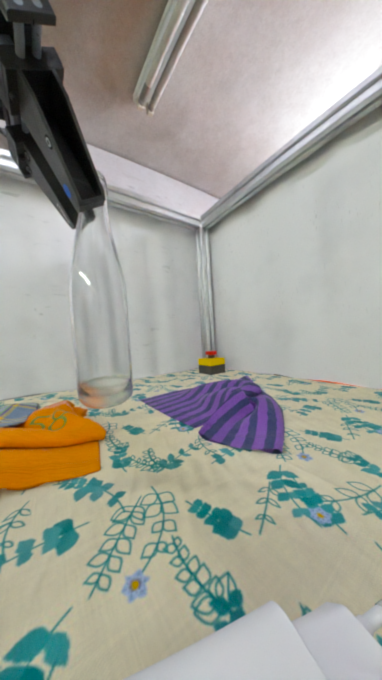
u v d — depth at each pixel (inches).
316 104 43.39
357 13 28.70
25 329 20.08
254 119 46.79
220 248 29.43
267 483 6.53
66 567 4.23
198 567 4.16
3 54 3.97
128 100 41.27
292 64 35.95
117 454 8.79
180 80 38.22
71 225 7.43
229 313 29.03
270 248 22.83
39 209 19.94
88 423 10.40
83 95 39.52
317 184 18.18
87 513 5.70
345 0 27.33
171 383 22.44
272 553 4.34
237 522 5.19
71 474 7.33
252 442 8.77
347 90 40.35
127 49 32.86
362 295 16.08
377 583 3.56
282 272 21.74
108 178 53.93
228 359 30.52
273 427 9.31
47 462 7.73
